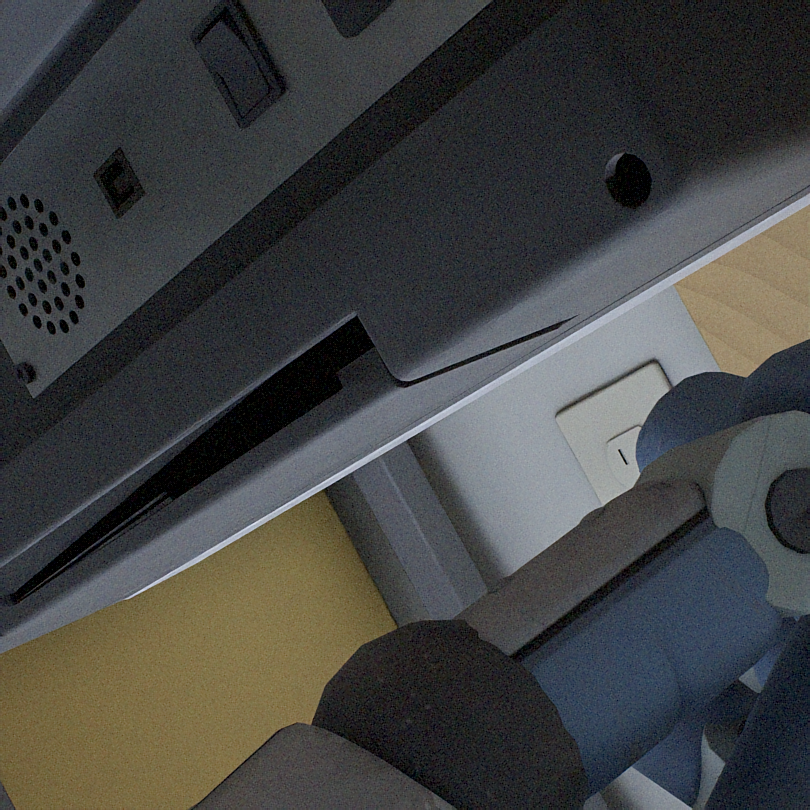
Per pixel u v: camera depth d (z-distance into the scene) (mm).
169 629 812
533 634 110
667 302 795
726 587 113
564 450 862
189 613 823
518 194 245
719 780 120
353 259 273
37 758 743
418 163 256
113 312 374
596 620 111
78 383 393
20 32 338
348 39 298
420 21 285
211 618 830
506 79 239
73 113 358
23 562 385
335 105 305
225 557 850
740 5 241
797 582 115
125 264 365
